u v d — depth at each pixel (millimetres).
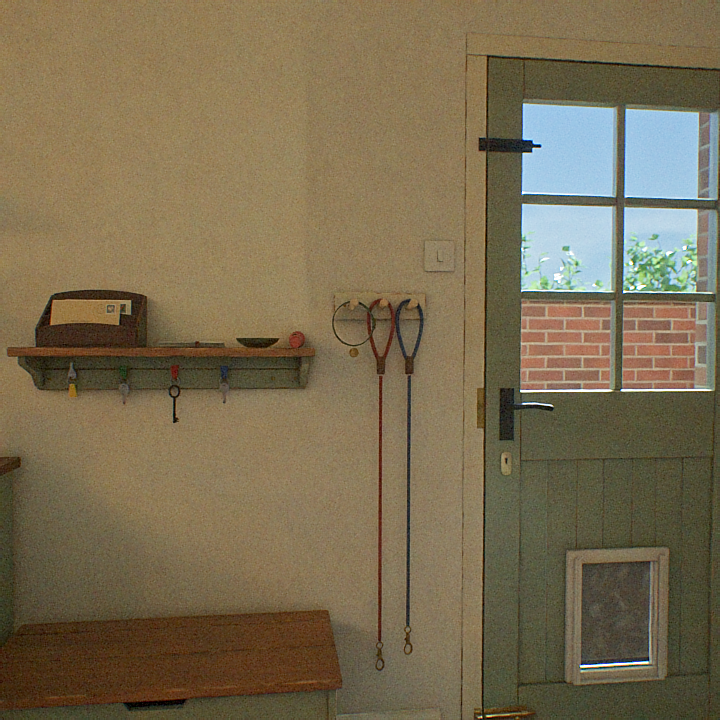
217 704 1422
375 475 1837
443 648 1874
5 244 1700
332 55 1793
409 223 1831
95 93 1719
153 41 1734
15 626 1727
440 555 1866
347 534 1831
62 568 1738
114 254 1735
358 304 1739
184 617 1752
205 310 1768
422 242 1837
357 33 1800
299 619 1741
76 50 1710
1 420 1710
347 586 1835
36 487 1725
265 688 1412
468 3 1837
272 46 1772
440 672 1875
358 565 1837
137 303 1715
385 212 1822
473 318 1857
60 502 1733
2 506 1630
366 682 1848
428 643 1868
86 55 1713
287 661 1511
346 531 1831
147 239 1744
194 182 1756
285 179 1786
